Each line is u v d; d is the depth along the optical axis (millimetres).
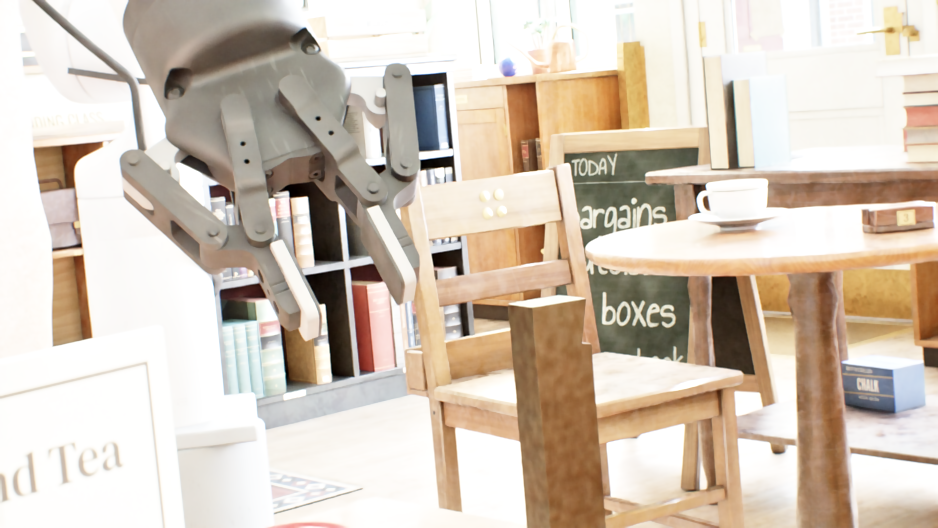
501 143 6737
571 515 575
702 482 3977
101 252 1208
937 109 3254
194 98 705
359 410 5245
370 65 5256
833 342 2436
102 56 1163
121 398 345
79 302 6578
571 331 572
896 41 5826
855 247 2157
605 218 4144
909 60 3209
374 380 5332
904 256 2120
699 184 3603
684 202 3689
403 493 4124
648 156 4075
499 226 3102
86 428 338
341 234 5222
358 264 5267
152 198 678
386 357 5358
